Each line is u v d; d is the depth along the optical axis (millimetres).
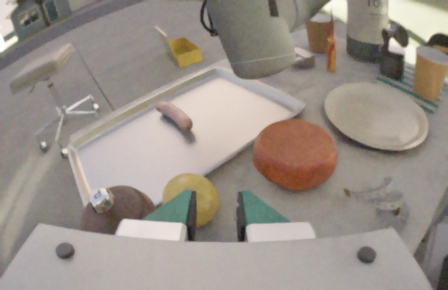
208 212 267
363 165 327
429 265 577
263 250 68
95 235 71
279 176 285
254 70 340
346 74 525
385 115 388
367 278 54
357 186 303
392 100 412
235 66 357
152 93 594
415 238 224
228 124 448
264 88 501
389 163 318
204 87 566
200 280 58
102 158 437
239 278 59
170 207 106
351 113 408
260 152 304
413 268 53
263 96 499
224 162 359
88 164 431
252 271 61
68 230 71
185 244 70
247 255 67
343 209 283
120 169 406
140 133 474
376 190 257
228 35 326
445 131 334
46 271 54
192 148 416
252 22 303
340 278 56
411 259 57
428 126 326
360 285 53
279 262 64
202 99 528
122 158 427
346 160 341
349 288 52
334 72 538
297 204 304
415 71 405
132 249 67
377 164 322
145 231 85
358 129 373
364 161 332
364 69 534
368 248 62
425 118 343
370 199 283
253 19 301
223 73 593
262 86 504
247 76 352
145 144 446
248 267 63
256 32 309
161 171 388
